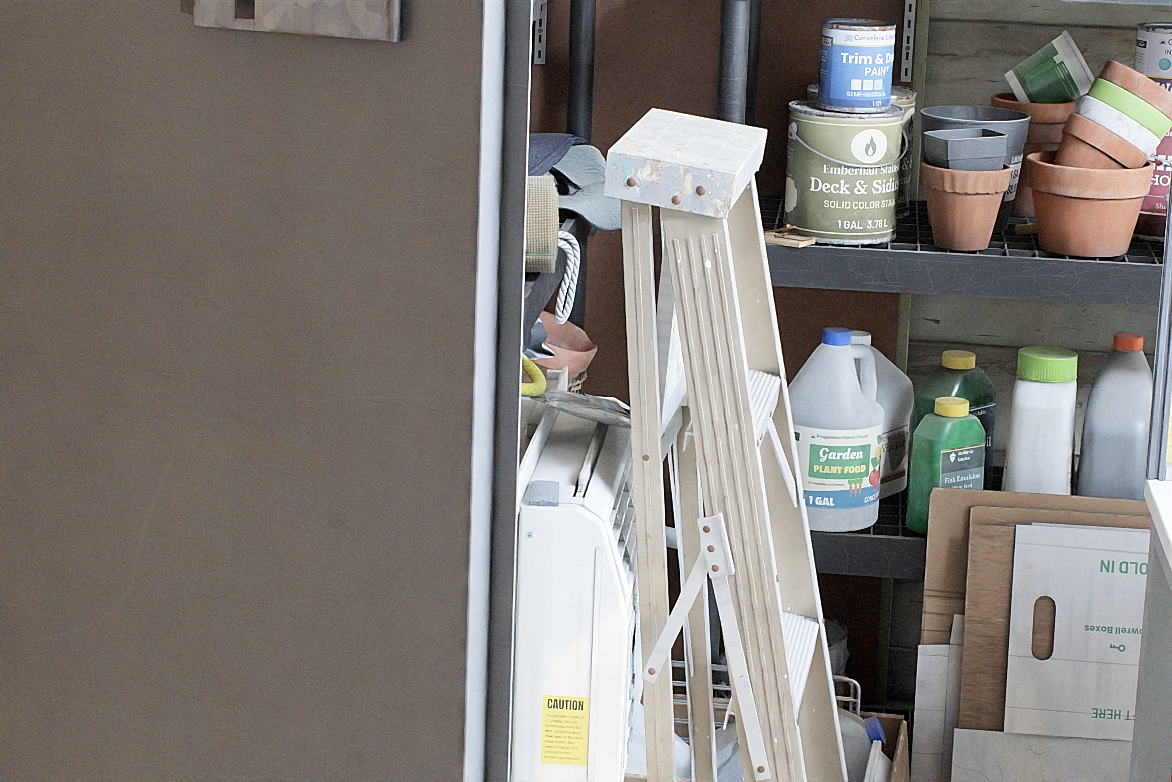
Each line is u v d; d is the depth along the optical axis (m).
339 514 1.471
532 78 4.494
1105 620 4.010
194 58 1.458
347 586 1.477
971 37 4.497
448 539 1.441
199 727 1.544
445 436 1.429
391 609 1.466
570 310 4.012
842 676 4.027
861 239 4.024
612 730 2.962
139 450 1.526
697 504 3.346
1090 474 4.070
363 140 1.418
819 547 4.097
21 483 1.571
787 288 4.528
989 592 4.029
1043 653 4.026
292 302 1.459
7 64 1.518
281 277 1.459
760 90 4.459
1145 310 4.569
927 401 4.171
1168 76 4.111
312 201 1.440
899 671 4.757
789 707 3.008
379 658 1.476
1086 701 4.013
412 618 1.461
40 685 1.594
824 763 3.426
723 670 4.047
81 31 1.490
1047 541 4.016
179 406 1.507
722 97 3.973
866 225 4.022
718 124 3.204
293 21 1.407
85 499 1.551
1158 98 3.963
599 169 4.256
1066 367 4.069
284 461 1.481
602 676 2.948
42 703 1.595
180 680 1.544
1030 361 4.074
